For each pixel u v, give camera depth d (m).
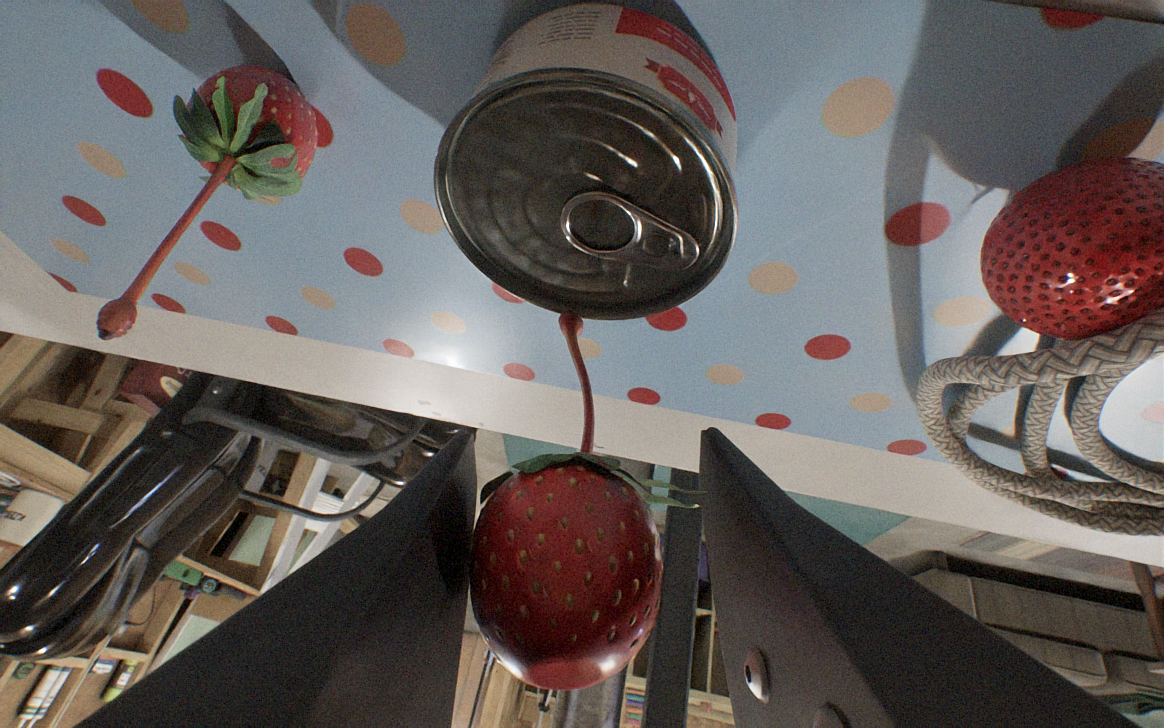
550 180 0.136
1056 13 0.116
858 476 0.301
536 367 0.273
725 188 0.128
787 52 0.132
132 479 0.902
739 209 0.172
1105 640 2.353
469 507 0.098
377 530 0.071
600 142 0.124
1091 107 0.129
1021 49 0.122
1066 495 0.244
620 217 0.141
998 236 0.138
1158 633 1.890
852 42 0.128
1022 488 0.243
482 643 9.199
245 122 0.143
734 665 0.084
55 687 2.528
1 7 0.165
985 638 0.051
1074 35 0.118
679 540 1.213
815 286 0.192
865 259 0.178
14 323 0.357
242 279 0.260
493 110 0.123
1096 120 0.131
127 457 0.911
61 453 2.223
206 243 0.242
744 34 0.131
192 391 0.995
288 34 0.154
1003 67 0.126
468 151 0.133
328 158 0.188
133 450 0.918
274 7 0.148
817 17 0.125
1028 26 0.119
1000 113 0.134
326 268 0.240
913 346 0.207
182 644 3.153
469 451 0.099
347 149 0.183
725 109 0.133
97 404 2.287
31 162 0.221
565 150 0.128
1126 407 0.211
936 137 0.142
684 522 1.235
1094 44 0.119
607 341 0.243
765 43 0.132
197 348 0.334
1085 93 0.127
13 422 2.184
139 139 0.199
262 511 3.301
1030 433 0.224
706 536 0.099
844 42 0.128
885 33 0.125
